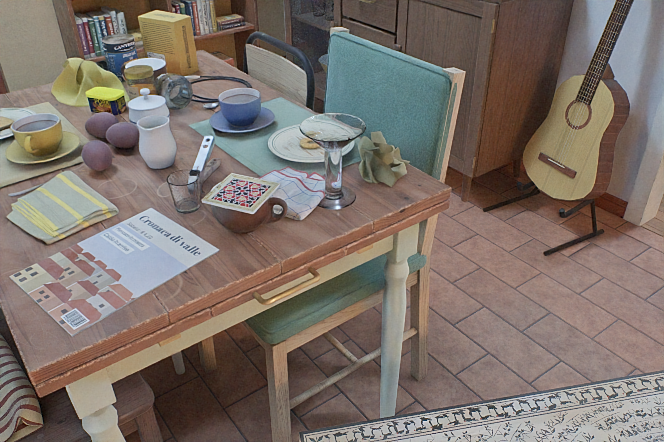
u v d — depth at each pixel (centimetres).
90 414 94.5
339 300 132.1
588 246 225.8
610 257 219.9
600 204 246.7
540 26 219.7
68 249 102.1
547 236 231.6
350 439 100.4
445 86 124.6
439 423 102.7
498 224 239.0
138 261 99.0
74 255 100.6
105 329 86.3
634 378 110.2
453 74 122.8
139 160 129.6
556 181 227.1
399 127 138.0
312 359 181.1
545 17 219.1
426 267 148.7
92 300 91.1
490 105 223.2
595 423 102.2
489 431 101.2
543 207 248.8
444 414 104.3
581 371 175.1
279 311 127.9
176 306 90.1
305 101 165.5
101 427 97.5
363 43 142.3
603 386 108.8
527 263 218.2
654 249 223.5
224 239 104.4
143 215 110.6
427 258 147.1
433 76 126.3
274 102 153.7
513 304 199.6
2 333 127.9
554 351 181.8
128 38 166.9
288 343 130.5
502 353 181.5
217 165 125.7
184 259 99.4
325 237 104.4
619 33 202.0
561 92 222.8
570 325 191.3
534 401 106.2
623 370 175.1
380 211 111.0
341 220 108.7
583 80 213.8
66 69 157.5
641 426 101.5
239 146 133.2
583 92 213.5
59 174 120.4
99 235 105.4
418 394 169.1
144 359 97.6
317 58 331.4
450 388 170.7
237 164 127.2
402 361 179.5
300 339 132.4
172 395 170.4
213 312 94.5
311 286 114.3
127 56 165.8
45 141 125.9
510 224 239.1
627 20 213.2
